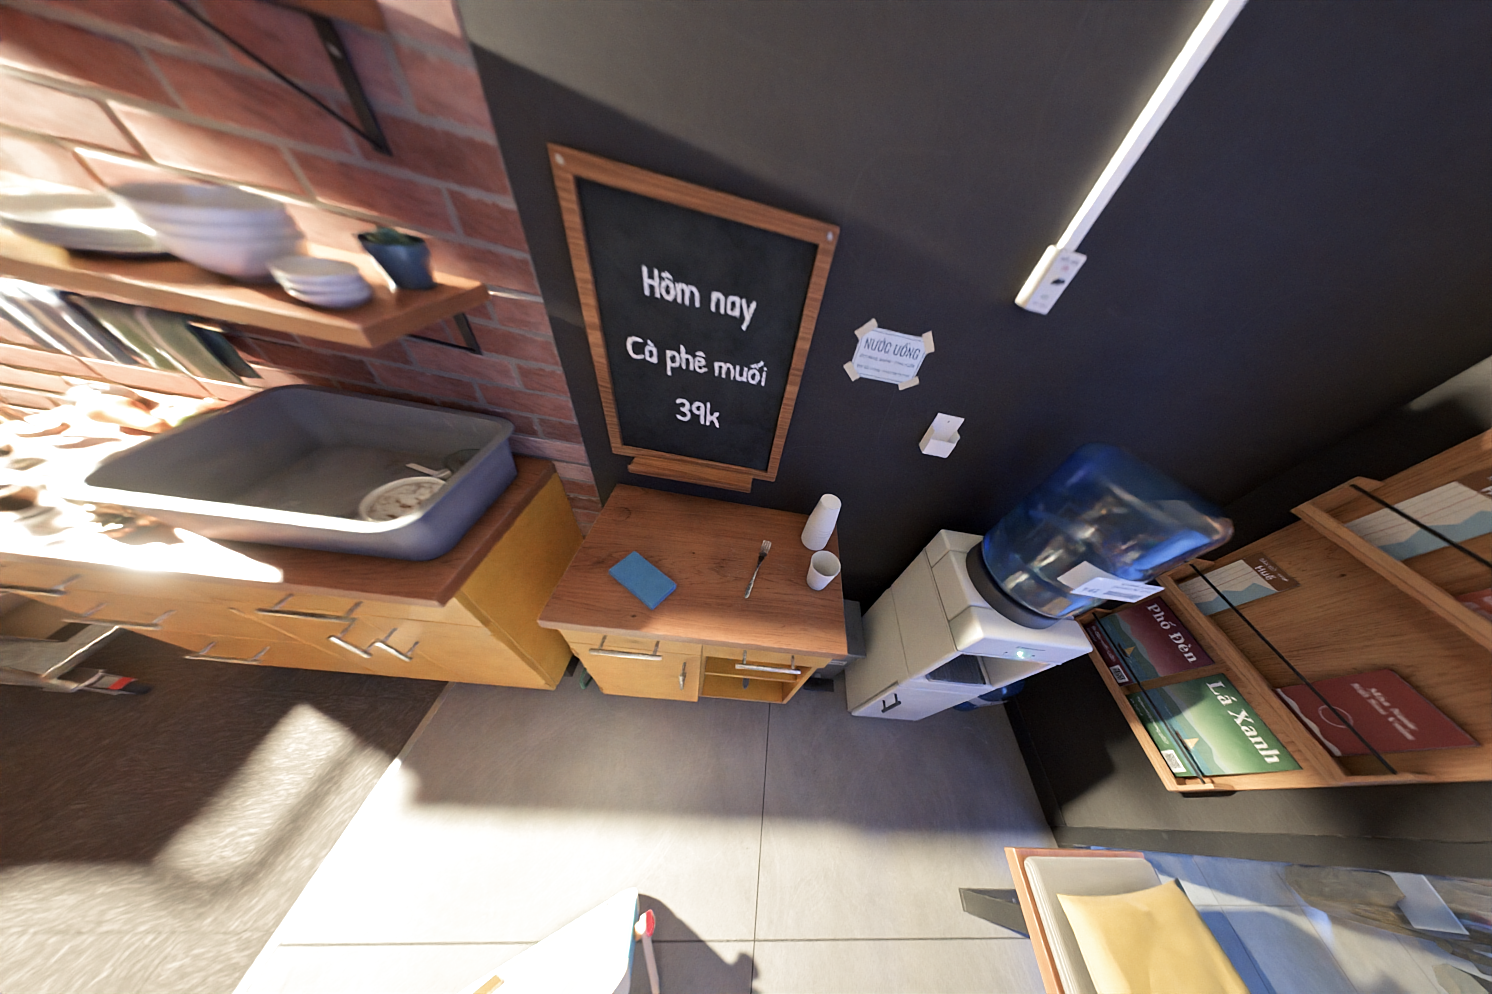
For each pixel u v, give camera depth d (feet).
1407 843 2.174
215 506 1.752
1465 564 2.133
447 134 1.609
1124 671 3.704
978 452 2.881
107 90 1.542
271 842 3.003
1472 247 1.792
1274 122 1.499
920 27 1.348
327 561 2.112
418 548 2.121
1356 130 1.509
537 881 3.167
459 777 3.520
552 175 1.697
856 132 1.559
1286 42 1.347
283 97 1.540
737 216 1.735
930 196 1.711
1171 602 3.509
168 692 3.494
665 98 1.502
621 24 1.364
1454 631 2.130
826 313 2.123
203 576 1.945
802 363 2.288
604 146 1.617
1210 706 3.071
